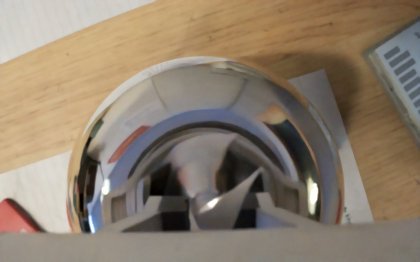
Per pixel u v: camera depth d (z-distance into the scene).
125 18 0.290
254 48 0.292
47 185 0.280
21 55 0.286
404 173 0.291
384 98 0.294
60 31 0.287
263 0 0.295
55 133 0.283
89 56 0.287
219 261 0.070
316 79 0.292
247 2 0.294
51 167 0.281
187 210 0.123
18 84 0.284
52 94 0.285
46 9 0.286
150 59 0.289
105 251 0.075
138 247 0.076
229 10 0.293
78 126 0.284
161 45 0.290
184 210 0.118
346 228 0.081
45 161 0.281
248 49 0.292
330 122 0.290
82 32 0.288
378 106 0.293
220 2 0.293
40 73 0.285
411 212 0.289
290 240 0.077
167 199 0.128
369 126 0.292
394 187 0.290
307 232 0.080
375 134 0.292
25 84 0.284
